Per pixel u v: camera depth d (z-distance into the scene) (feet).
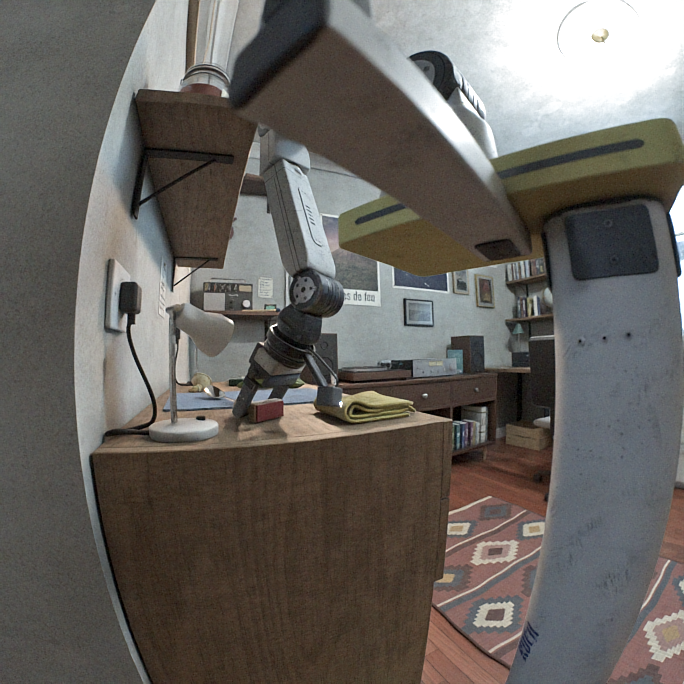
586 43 3.099
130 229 1.316
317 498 1.107
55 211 0.735
